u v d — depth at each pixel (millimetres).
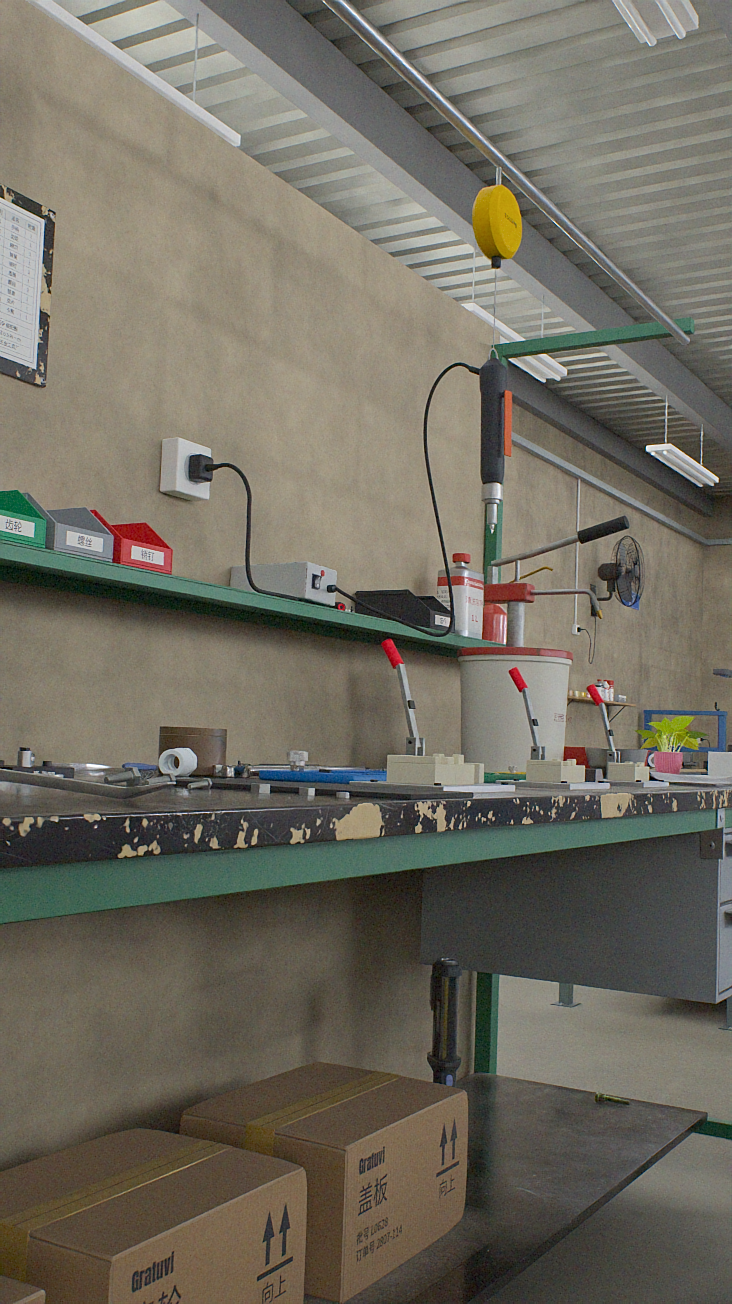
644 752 2368
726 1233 2442
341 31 5258
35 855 747
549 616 10557
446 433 2843
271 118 6068
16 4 1749
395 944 2634
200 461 1996
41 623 1783
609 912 2249
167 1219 1396
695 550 14110
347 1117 1804
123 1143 1651
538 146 6193
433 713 2783
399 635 2539
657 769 5340
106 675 1896
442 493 2825
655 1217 2513
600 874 2263
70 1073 1827
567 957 2282
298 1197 1572
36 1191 1466
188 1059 2055
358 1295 1687
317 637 2388
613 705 11675
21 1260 1346
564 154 6265
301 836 986
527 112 5867
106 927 1893
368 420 2552
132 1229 1365
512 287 8090
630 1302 2118
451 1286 1727
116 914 1912
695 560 14108
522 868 2339
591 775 1830
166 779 1262
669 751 5334
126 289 1938
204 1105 1836
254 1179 1533
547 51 5364
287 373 2307
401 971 2655
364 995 2527
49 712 1795
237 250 2180
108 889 866
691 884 2180
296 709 2327
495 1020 2904
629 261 7592
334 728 2437
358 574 2516
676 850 2198
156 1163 1574
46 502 1793
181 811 862
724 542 14207
